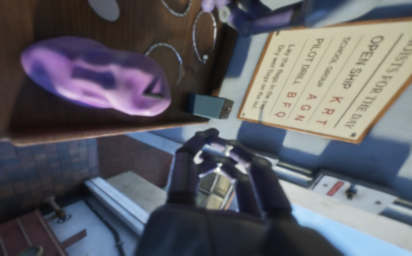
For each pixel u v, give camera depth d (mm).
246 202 137
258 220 85
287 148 345
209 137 166
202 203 2047
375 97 247
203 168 169
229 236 69
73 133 147
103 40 159
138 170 1682
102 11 147
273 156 340
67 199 1082
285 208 95
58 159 954
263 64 321
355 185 267
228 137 419
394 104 244
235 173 170
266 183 113
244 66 351
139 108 120
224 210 89
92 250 792
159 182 2225
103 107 167
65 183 1060
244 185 154
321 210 333
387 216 282
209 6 188
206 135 166
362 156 280
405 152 251
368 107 254
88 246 808
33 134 126
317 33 265
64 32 133
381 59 234
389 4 223
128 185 1314
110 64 90
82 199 1120
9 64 116
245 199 140
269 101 332
